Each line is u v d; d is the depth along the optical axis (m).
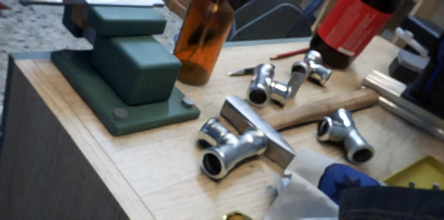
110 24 0.417
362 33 0.701
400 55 0.802
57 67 0.462
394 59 0.828
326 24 0.730
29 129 0.445
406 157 0.566
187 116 0.454
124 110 0.409
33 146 0.444
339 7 0.709
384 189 0.256
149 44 0.443
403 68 0.781
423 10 2.051
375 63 0.851
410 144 0.602
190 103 0.460
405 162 0.554
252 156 0.449
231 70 0.604
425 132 0.653
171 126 0.444
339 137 0.514
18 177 0.486
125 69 0.416
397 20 2.274
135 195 0.349
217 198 0.378
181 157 0.408
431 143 0.628
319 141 0.523
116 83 0.431
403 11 2.247
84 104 0.425
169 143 0.419
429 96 0.638
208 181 0.393
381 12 0.678
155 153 0.400
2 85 1.793
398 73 0.785
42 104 0.414
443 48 0.544
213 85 0.549
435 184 0.511
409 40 0.881
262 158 0.452
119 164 0.372
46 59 0.468
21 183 0.482
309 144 0.509
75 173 0.385
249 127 0.444
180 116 0.447
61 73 0.455
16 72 0.446
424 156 0.550
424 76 0.644
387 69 0.845
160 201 0.353
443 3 2.142
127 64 0.412
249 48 0.695
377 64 0.850
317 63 0.683
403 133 0.624
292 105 0.579
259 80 0.549
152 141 0.413
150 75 0.414
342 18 0.702
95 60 0.454
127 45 0.425
